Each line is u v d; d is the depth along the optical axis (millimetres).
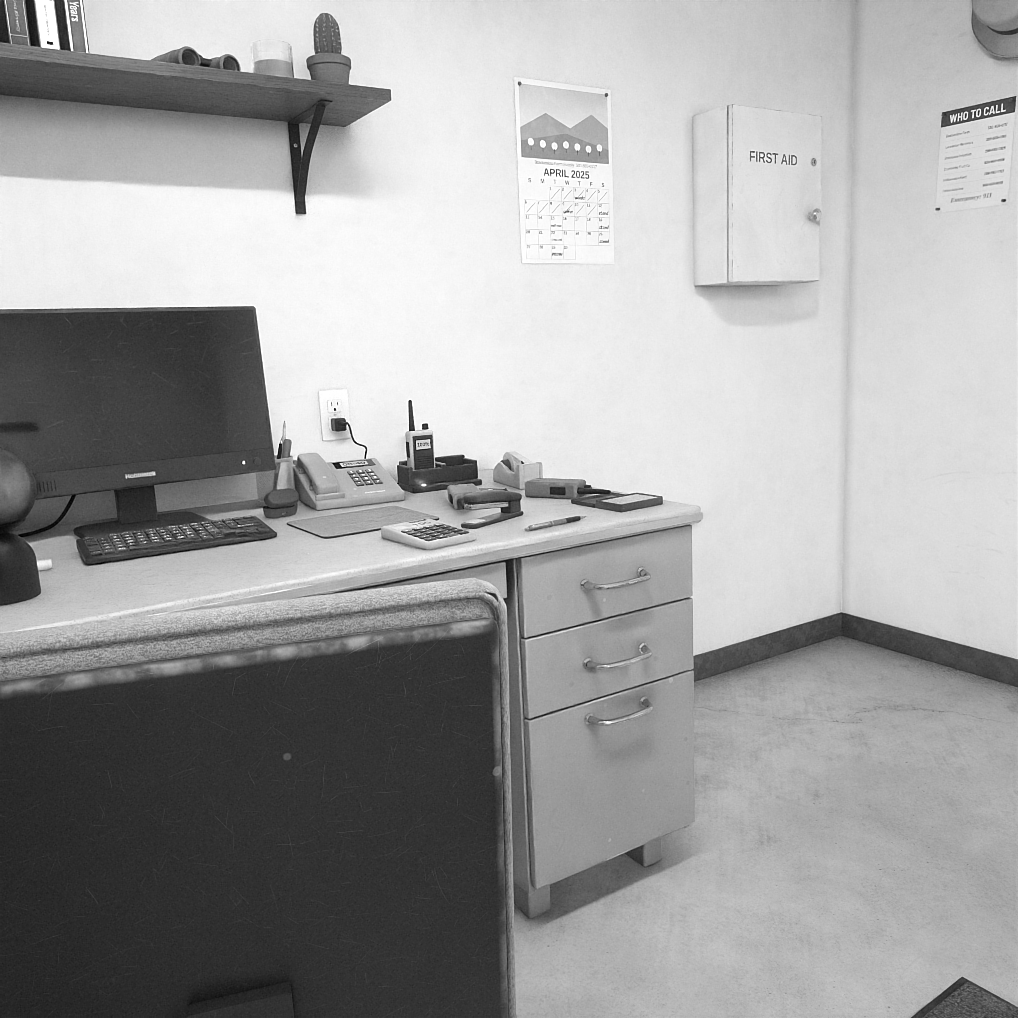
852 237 2941
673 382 2624
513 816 1639
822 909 1696
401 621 641
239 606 624
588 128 2350
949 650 2841
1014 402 2574
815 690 2717
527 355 2344
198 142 1852
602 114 2368
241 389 1769
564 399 2425
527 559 1508
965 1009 1420
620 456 2554
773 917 1679
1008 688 2670
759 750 2346
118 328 1634
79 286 1770
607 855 1694
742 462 2819
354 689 615
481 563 1447
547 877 1622
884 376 2911
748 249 2507
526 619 1523
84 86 1627
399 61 2058
